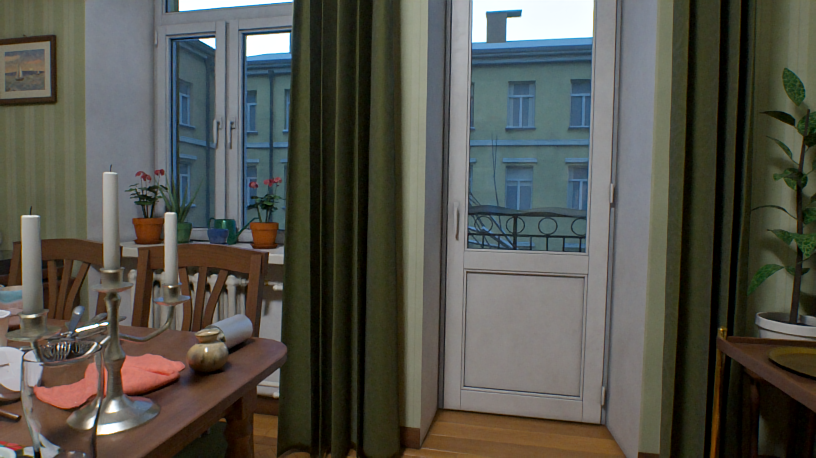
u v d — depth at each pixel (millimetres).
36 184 2308
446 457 1897
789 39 1622
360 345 1854
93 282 2297
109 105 2347
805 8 1607
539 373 2247
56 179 2281
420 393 1956
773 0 1626
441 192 2272
